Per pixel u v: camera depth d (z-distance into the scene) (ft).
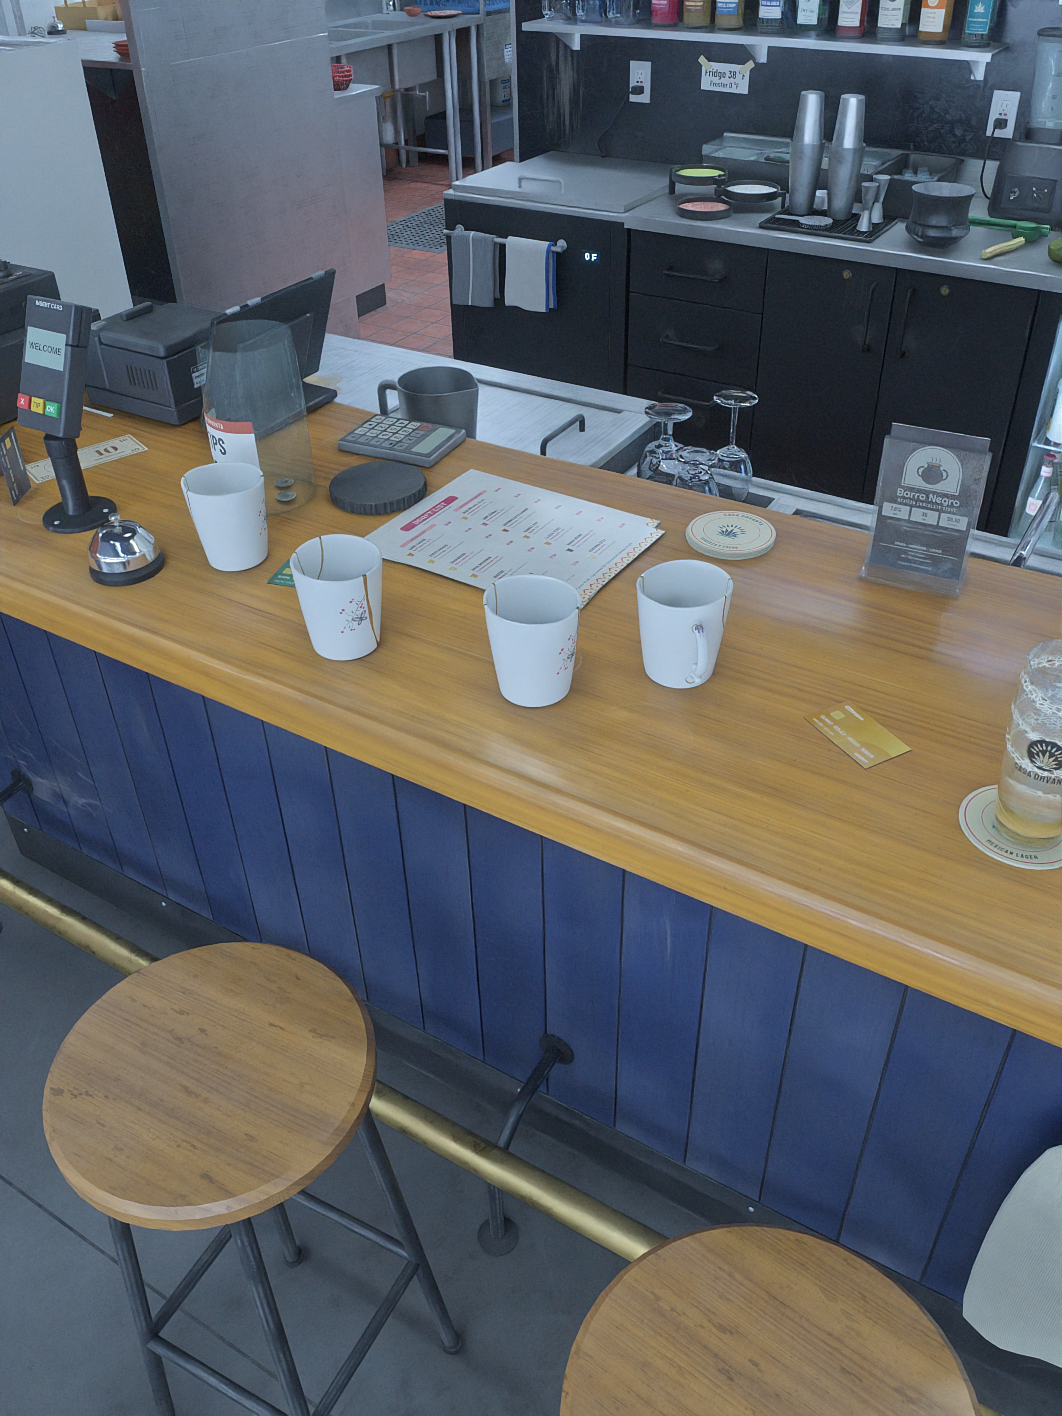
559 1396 5.266
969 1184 4.698
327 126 14.009
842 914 2.947
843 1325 3.089
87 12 16.680
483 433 7.174
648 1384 2.981
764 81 11.014
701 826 3.186
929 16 9.585
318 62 13.560
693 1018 5.083
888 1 9.683
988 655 3.807
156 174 12.309
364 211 16.552
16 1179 6.181
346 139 15.793
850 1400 2.936
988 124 10.187
